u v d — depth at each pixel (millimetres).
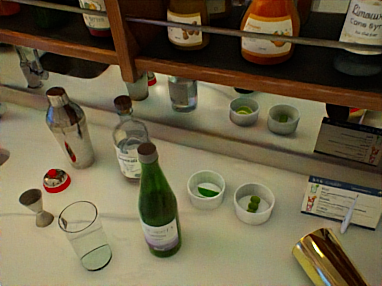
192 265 720
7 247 777
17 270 737
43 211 798
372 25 508
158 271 715
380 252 724
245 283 688
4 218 833
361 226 764
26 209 847
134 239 770
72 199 861
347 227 734
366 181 817
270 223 782
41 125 1075
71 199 861
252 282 689
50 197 869
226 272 706
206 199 781
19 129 1065
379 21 502
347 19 535
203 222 792
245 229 774
